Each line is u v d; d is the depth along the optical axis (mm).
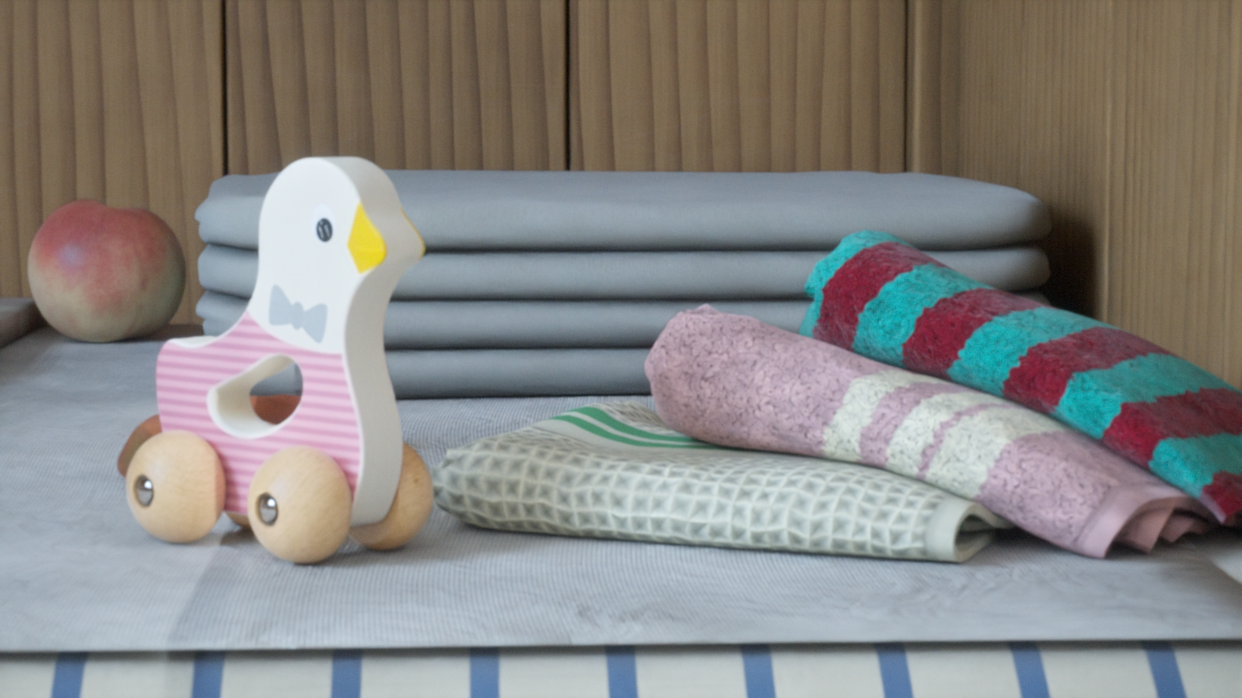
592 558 851
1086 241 1346
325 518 825
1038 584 808
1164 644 742
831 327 930
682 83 1720
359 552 861
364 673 722
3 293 1709
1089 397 879
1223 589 800
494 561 845
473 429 1159
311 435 846
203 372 876
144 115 1704
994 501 860
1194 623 751
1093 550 843
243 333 863
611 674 724
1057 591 797
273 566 837
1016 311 911
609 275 1260
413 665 725
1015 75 1517
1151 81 1216
